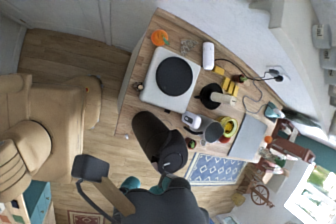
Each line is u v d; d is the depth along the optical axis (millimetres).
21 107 320
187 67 517
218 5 309
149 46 512
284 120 1221
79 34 1001
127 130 621
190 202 114
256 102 799
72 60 1124
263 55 463
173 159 328
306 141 1518
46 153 356
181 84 537
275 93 780
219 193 2609
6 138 249
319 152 1290
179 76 524
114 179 1749
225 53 597
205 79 636
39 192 1144
